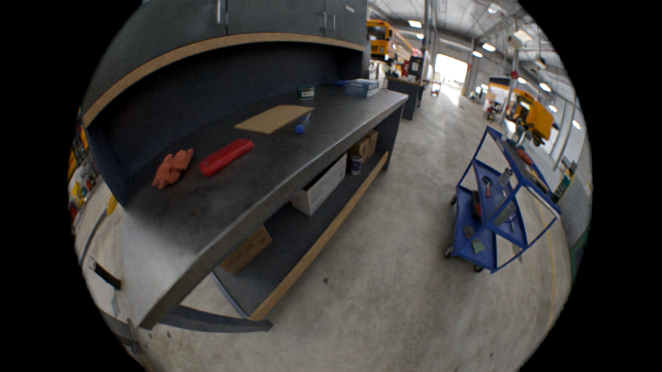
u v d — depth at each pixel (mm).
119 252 620
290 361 526
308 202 945
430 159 1990
